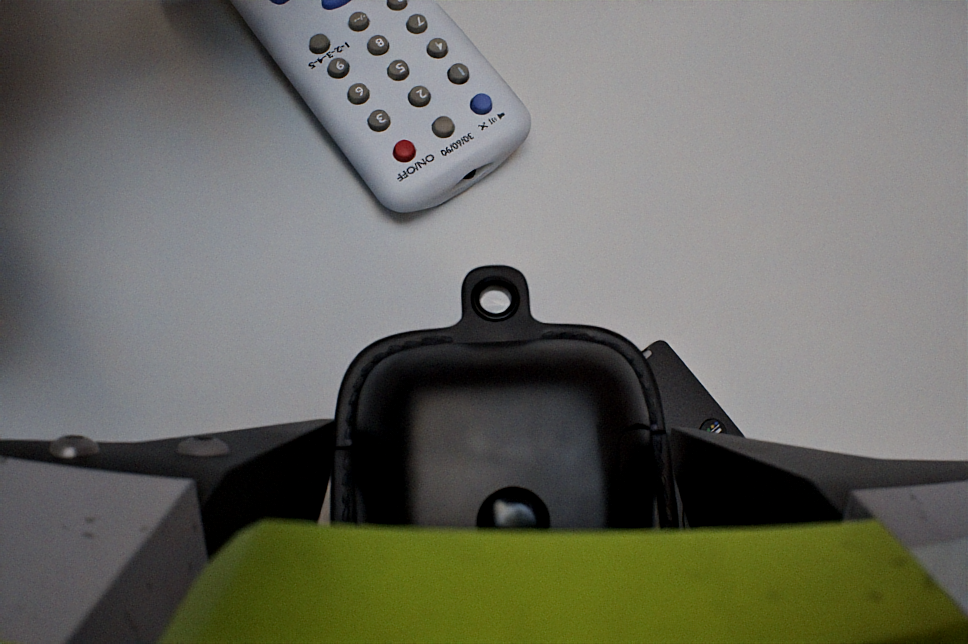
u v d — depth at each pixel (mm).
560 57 217
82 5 196
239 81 202
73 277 188
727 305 215
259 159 200
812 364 217
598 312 209
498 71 213
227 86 201
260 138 201
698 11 227
